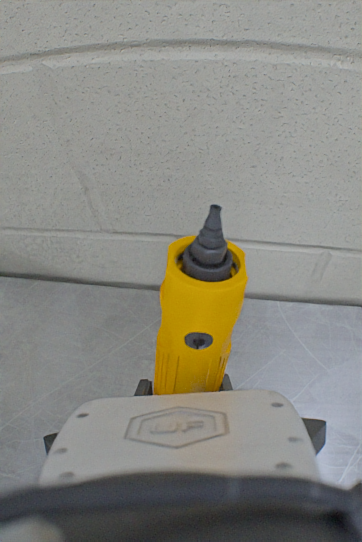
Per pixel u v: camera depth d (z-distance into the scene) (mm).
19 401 427
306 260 398
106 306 470
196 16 192
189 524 59
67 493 52
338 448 375
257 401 177
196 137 276
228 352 221
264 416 160
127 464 125
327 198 311
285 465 121
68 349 451
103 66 229
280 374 417
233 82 230
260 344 434
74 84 244
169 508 64
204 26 197
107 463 127
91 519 62
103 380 431
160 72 230
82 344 452
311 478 72
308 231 355
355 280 418
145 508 58
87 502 53
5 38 211
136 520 60
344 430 383
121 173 320
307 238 364
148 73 231
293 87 225
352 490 81
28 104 262
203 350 204
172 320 198
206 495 61
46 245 442
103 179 330
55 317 470
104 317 464
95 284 516
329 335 431
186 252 193
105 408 180
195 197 336
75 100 256
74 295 480
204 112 255
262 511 66
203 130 269
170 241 402
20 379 438
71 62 228
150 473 77
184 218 365
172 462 124
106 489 55
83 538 56
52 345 454
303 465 120
